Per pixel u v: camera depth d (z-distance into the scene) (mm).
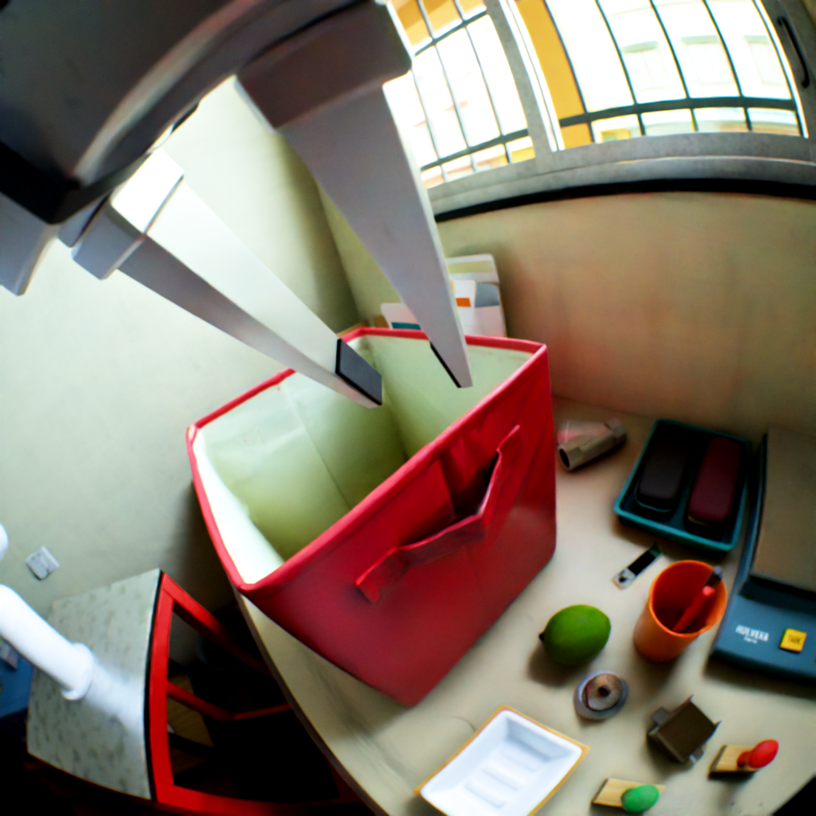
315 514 441
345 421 462
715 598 186
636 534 357
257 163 849
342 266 1117
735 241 315
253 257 80
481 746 172
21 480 474
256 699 798
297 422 412
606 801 90
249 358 964
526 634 297
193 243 60
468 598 259
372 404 135
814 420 288
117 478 714
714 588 175
